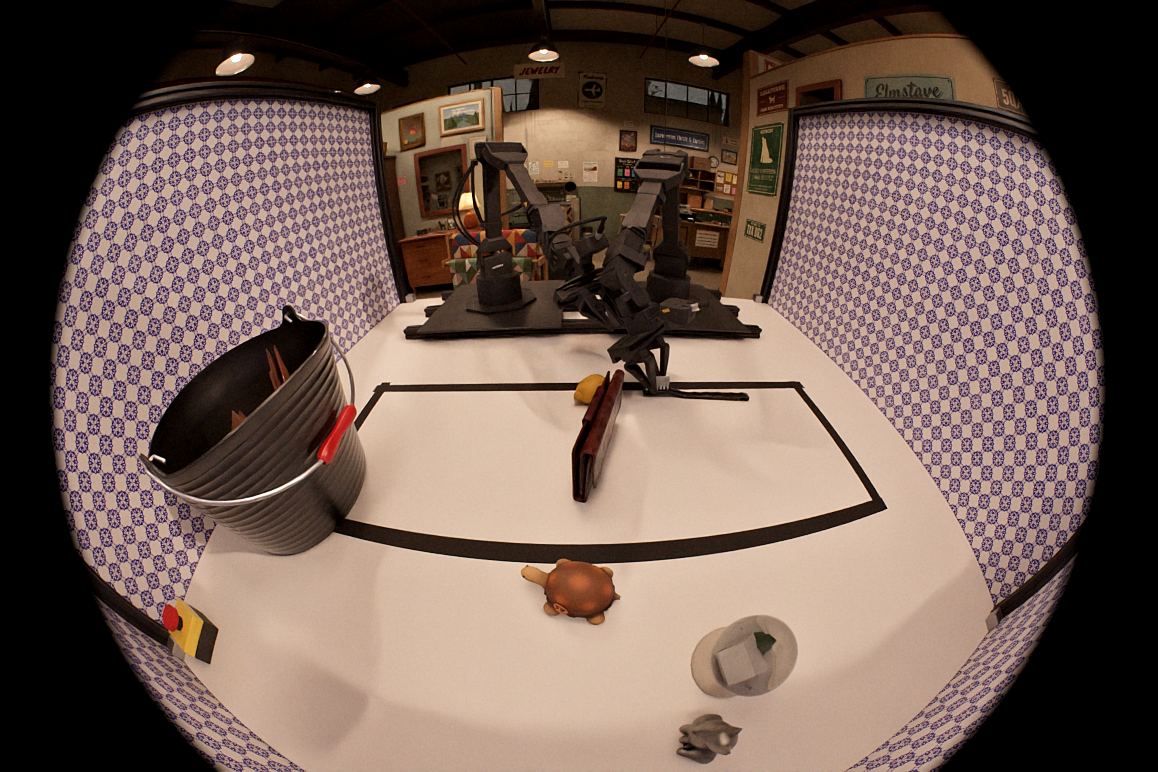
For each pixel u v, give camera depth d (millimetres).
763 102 1398
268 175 327
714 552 319
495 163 551
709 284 3898
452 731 154
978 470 219
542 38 2875
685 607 269
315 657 176
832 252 633
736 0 1493
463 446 462
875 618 195
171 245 154
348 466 339
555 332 761
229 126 167
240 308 350
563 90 4397
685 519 360
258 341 339
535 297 857
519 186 561
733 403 545
